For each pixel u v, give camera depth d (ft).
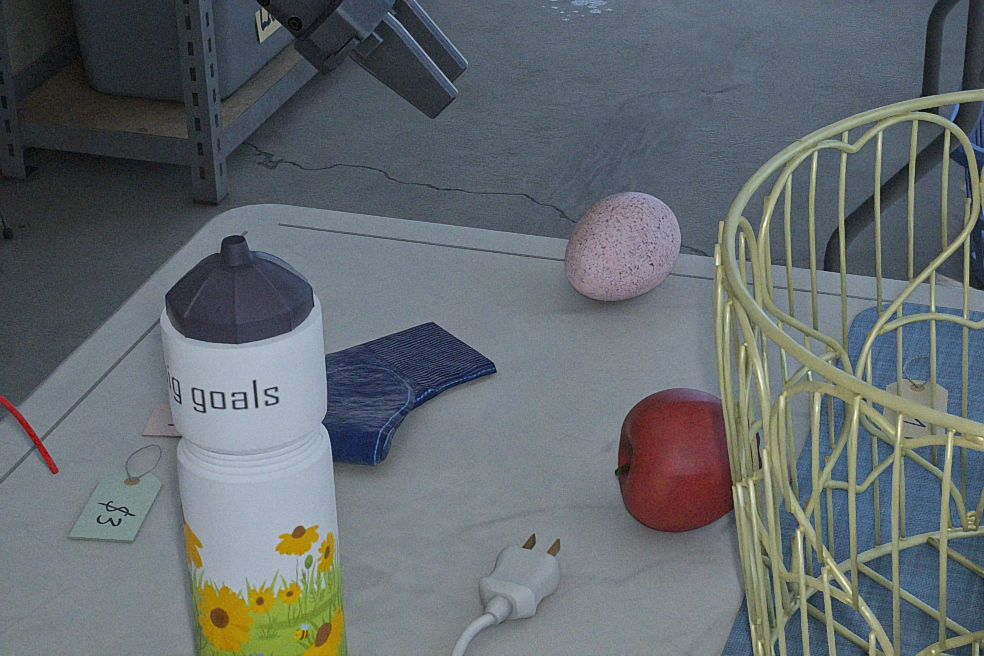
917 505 3.467
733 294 2.641
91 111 10.544
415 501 3.526
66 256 9.889
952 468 3.562
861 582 3.285
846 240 8.518
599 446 3.662
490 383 3.860
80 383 3.897
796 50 11.935
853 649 3.139
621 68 11.765
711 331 4.011
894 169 10.511
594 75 11.685
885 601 3.240
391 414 3.651
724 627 3.204
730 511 3.477
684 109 11.238
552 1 12.727
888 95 11.334
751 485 2.691
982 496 3.345
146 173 10.686
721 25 12.307
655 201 4.086
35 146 10.518
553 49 12.041
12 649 3.200
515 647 3.173
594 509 3.492
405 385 3.772
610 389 3.831
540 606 3.262
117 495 3.553
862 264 9.623
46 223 10.205
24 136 10.512
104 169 10.741
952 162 10.566
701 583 3.304
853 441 2.422
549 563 3.255
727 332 2.653
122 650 3.191
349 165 10.713
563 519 3.468
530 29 12.327
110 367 3.945
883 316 3.188
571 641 3.183
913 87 11.421
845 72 11.632
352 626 3.229
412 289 4.190
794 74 11.625
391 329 4.048
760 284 2.964
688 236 9.916
